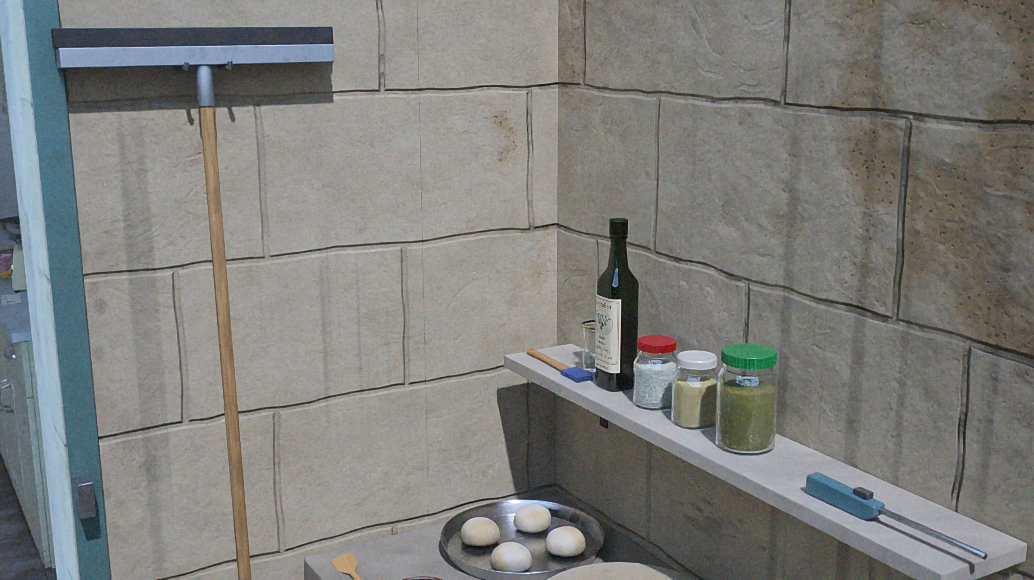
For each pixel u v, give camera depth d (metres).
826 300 1.657
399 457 2.197
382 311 2.117
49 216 1.776
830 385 1.671
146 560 1.978
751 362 1.656
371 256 2.084
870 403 1.607
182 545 2.006
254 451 2.041
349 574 2.043
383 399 2.155
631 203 2.048
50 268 1.792
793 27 1.650
